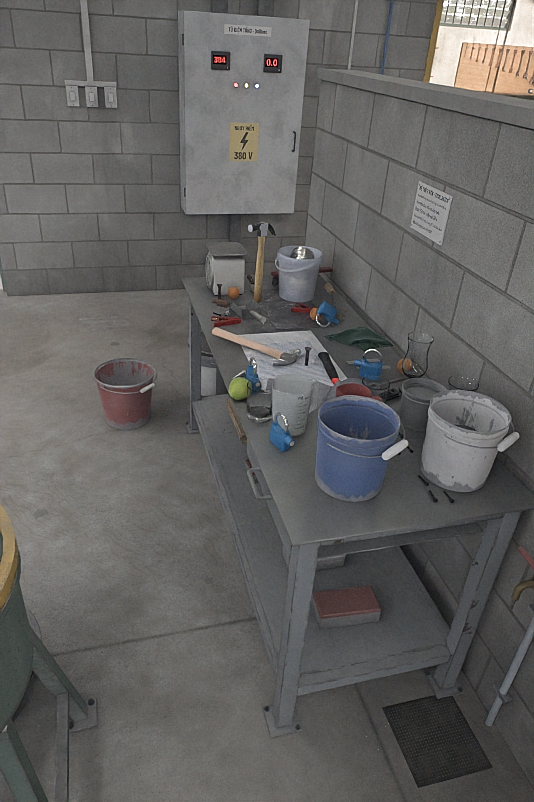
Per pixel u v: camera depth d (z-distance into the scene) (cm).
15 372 346.9
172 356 374.7
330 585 201.4
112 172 414.3
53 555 229.8
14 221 414.8
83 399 326.1
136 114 399.1
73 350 374.1
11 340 380.9
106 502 257.0
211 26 361.1
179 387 342.8
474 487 150.0
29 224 418.4
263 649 199.9
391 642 183.6
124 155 410.5
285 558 207.1
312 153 442.5
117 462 280.9
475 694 190.3
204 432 274.5
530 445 155.1
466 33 866.4
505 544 157.2
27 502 254.2
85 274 447.0
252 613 212.1
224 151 401.2
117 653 195.6
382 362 195.5
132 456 285.4
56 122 389.6
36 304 431.2
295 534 134.4
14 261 429.0
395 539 155.4
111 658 193.9
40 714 177.0
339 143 254.8
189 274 467.8
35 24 359.6
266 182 419.4
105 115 394.7
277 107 395.0
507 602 170.5
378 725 179.9
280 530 152.1
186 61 367.5
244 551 212.9
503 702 171.8
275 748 172.4
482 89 913.8
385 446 136.3
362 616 186.8
